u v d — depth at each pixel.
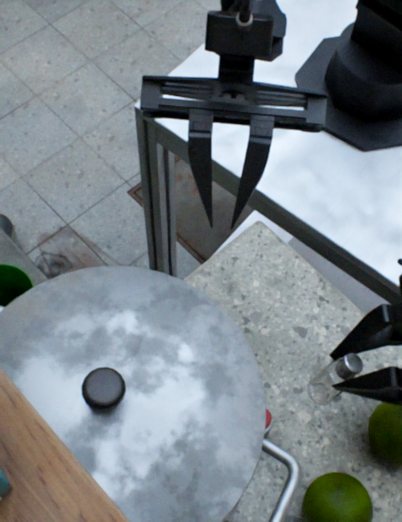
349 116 1.037
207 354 0.581
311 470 0.820
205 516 0.532
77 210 1.974
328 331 0.898
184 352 0.576
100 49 2.243
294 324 0.901
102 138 2.087
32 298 0.608
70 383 0.558
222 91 0.614
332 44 1.100
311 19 1.135
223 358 0.583
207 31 0.516
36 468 0.418
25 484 0.414
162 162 1.137
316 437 0.837
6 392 0.438
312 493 0.751
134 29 2.286
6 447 0.423
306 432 0.839
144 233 1.947
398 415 0.778
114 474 0.530
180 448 0.541
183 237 1.946
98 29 2.281
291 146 1.021
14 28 2.272
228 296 0.916
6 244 1.213
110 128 2.105
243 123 0.629
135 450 0.537
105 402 0.526
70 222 1.956
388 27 0.944
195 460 0.540
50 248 1.917
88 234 1.941
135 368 0.565
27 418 0.431
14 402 0.436
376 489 0.812
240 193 0.605
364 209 0.976
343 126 1.029
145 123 1.071
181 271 1.899
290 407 0.852
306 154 1.015
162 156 1.124
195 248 1.932
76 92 2.162
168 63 2.226
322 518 0.735
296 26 1.127
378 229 0.963
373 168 1.008
